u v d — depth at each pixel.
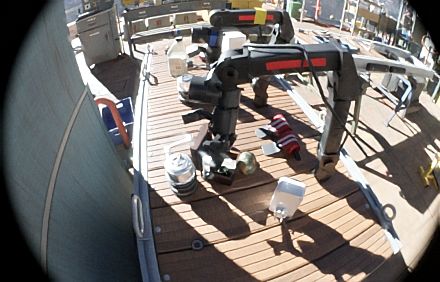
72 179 0.473
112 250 0.592
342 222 0.522
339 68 0.352
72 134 0.521
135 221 0.452
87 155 0.614
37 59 0.313
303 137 0.783
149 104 0.919
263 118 0.858
